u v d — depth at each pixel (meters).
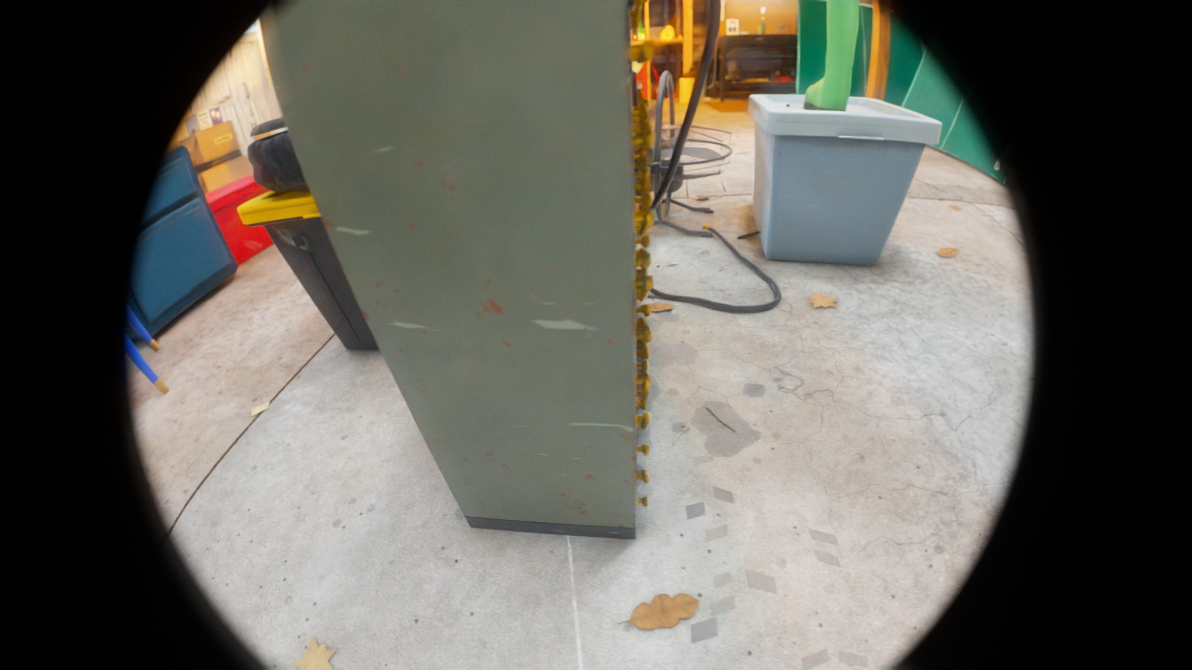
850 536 0.509
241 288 1.463
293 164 0.643
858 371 0.772
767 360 0.829
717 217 1.538
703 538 0.538
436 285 0.329
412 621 0.476
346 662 0.431
